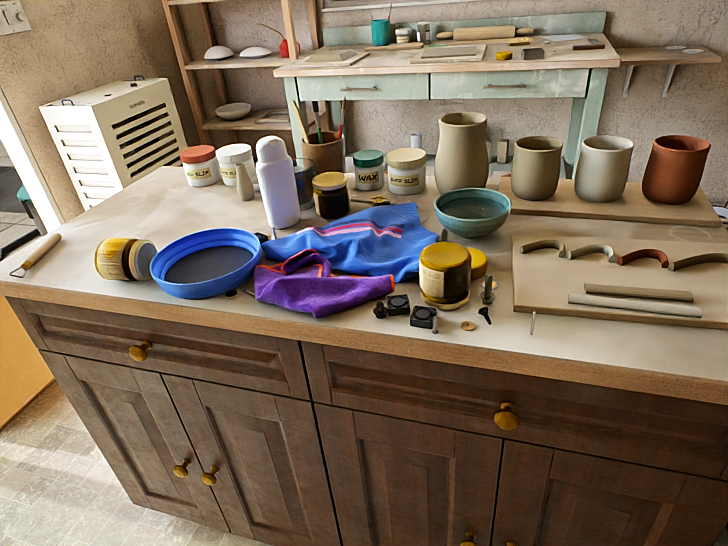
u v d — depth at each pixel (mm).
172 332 810
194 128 3136
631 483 679
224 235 867
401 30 2444
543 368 579
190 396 905
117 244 764
